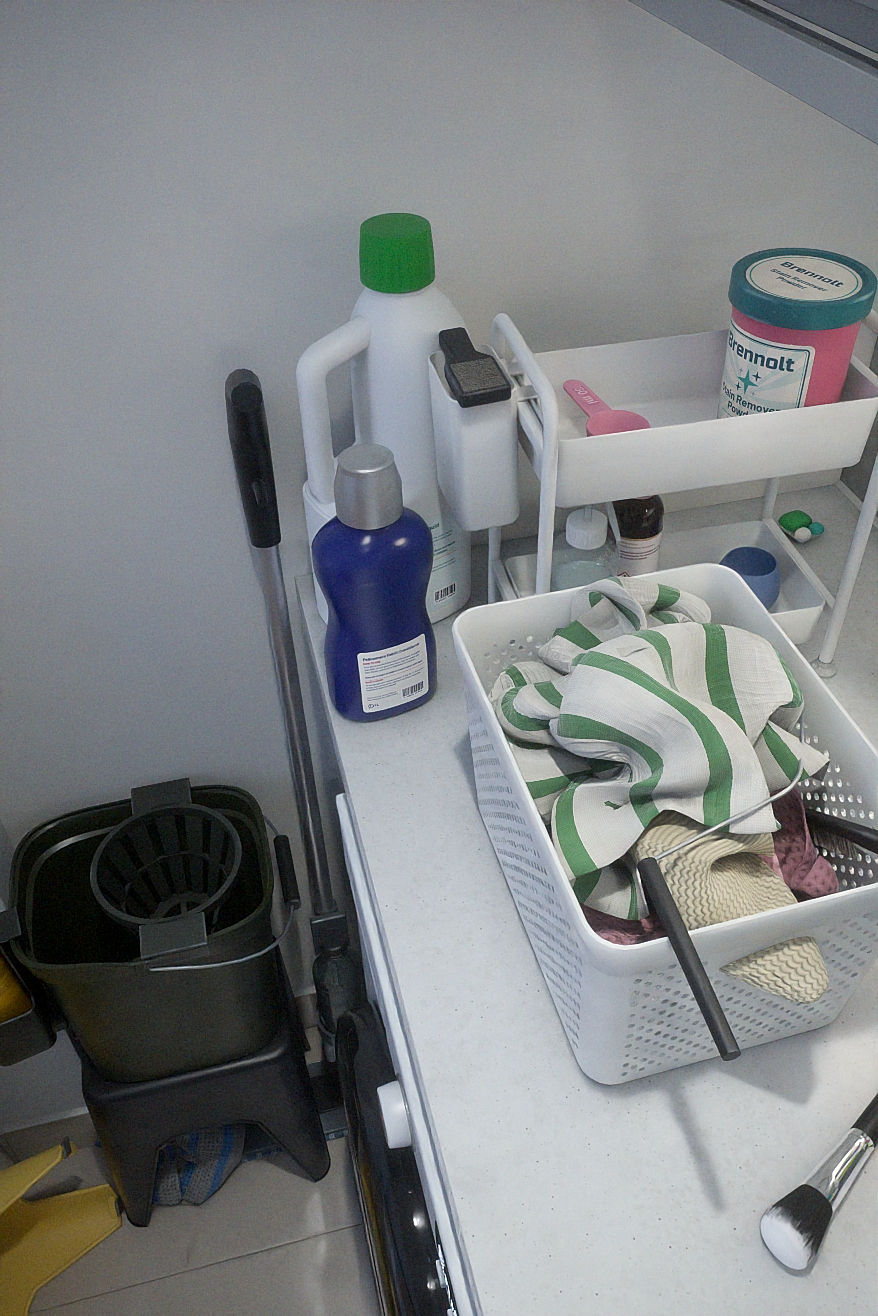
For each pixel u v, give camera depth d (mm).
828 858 781
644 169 995
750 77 964
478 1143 731
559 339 1086
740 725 723
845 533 1225
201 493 1101
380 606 936
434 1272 872
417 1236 885
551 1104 750
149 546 1126
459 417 866
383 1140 937
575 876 677
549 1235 688
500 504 929
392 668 985
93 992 1206
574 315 1073
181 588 1170
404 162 939
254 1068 1384
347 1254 1533
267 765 1378
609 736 694
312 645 1109
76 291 942
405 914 867
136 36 830
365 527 891
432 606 1106
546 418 808
